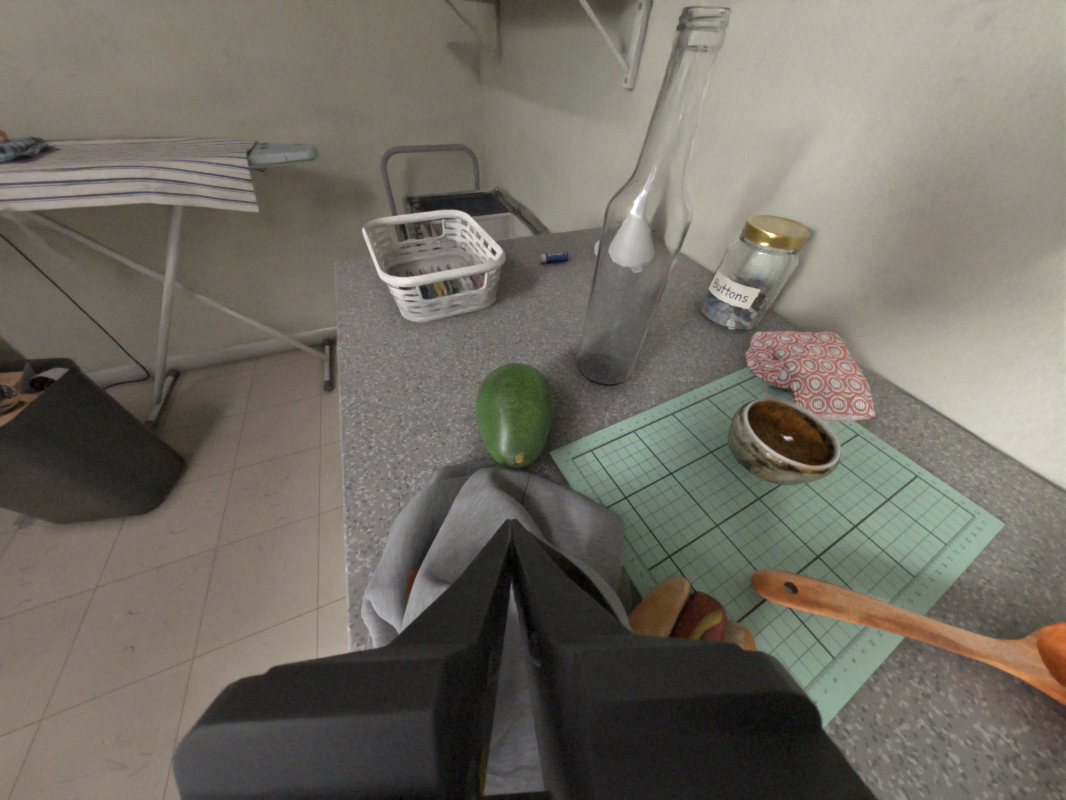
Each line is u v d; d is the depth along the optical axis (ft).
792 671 0.636
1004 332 0.993
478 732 0.205
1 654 2.843
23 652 2.858
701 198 1.798
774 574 0.724
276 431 4.519
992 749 0.582
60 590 3.176
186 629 3.008
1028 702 0.627
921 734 0.591
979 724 0.603
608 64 2.164
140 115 3.390
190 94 3.419
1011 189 0.920
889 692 0.629
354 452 0.945
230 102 3.557
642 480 0.905
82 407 3.044
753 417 0.946
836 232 1.300
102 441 3.194
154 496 3.685
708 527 0.823
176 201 2.965
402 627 0.580
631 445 0.984
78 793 2.350
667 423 1.047
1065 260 0.874
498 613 0.269
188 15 3.097
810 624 0.690
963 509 0.882
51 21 2.863
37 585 3.197
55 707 2.638
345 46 3.594
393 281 1.191
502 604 0.289
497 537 0.333
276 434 4.486
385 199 4.719
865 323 1.290
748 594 0.724
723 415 1.078
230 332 5.156
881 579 0.755
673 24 1.691
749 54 1.416
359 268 1.682
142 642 2.933
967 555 0.799
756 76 1.413
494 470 0.790
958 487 0.940
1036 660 0.626
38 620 3.012
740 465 0.950
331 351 5.689
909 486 0.924
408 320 1.391
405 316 1.377
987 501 0.913
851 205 1.239
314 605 3.169
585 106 2.480
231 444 4.353
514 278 1.671
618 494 0.874
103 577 3.263
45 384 3.072
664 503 0.862
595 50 2.239
